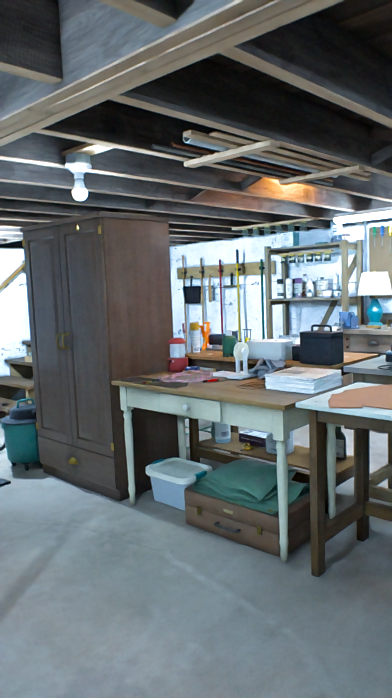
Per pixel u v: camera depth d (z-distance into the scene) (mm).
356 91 1636
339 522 2550
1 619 2212
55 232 3529
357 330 4630
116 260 3300
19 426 3997
